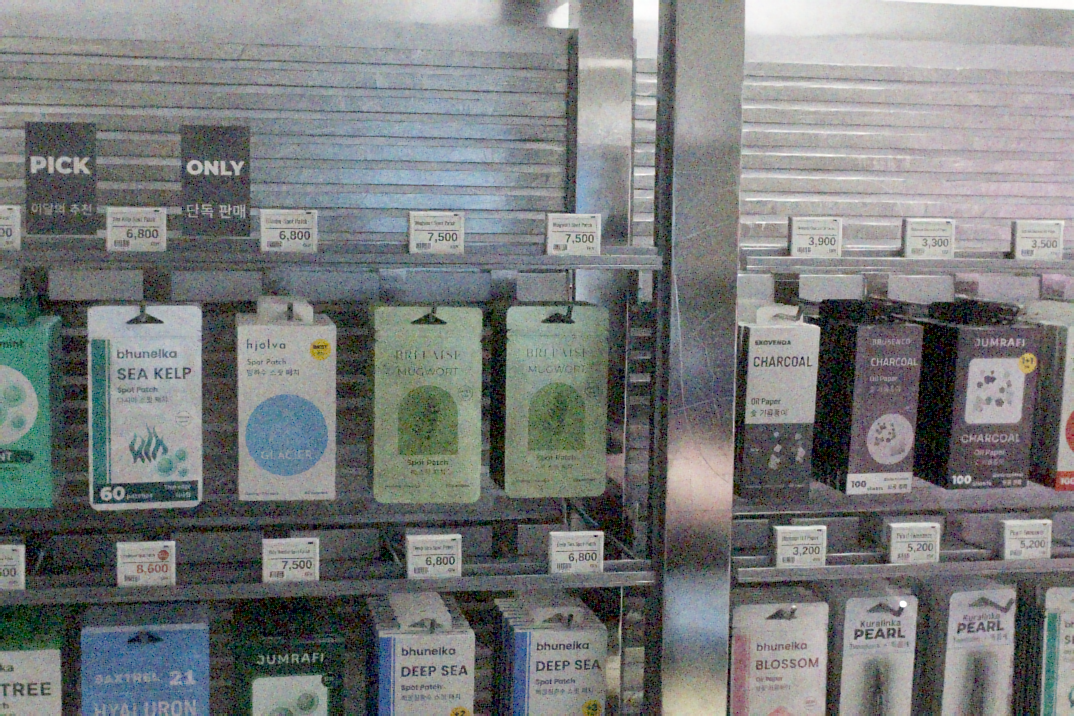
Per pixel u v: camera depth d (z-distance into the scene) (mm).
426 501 1399
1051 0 1406
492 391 1489
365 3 2019
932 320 1561
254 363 1378
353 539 1688
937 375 1524
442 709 1424
